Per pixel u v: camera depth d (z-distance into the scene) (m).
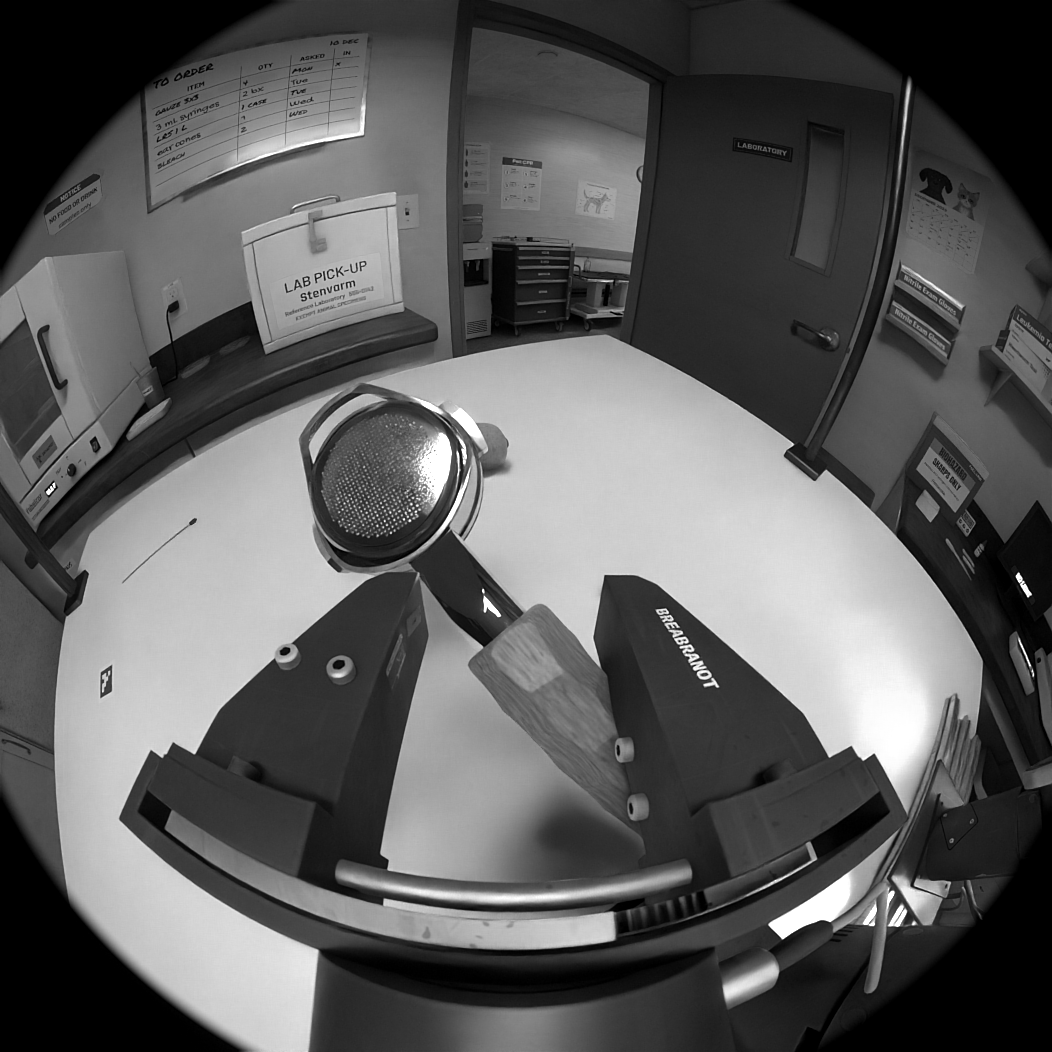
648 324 1.351
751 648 0.223
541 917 0.109
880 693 0.182
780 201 0.561
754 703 0.057
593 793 0.083
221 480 0.326
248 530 0.276
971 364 0.327
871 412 0.802
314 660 0.064
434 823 0.146
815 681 0.200
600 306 3.432
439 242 0.780
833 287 0.614
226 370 0.463
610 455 0.368
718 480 0.353
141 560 0.234
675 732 0.053
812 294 0.695
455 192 0.667
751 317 0.940
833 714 0.180
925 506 0.515
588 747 0.080
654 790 0.053
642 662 0.070
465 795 0.159
